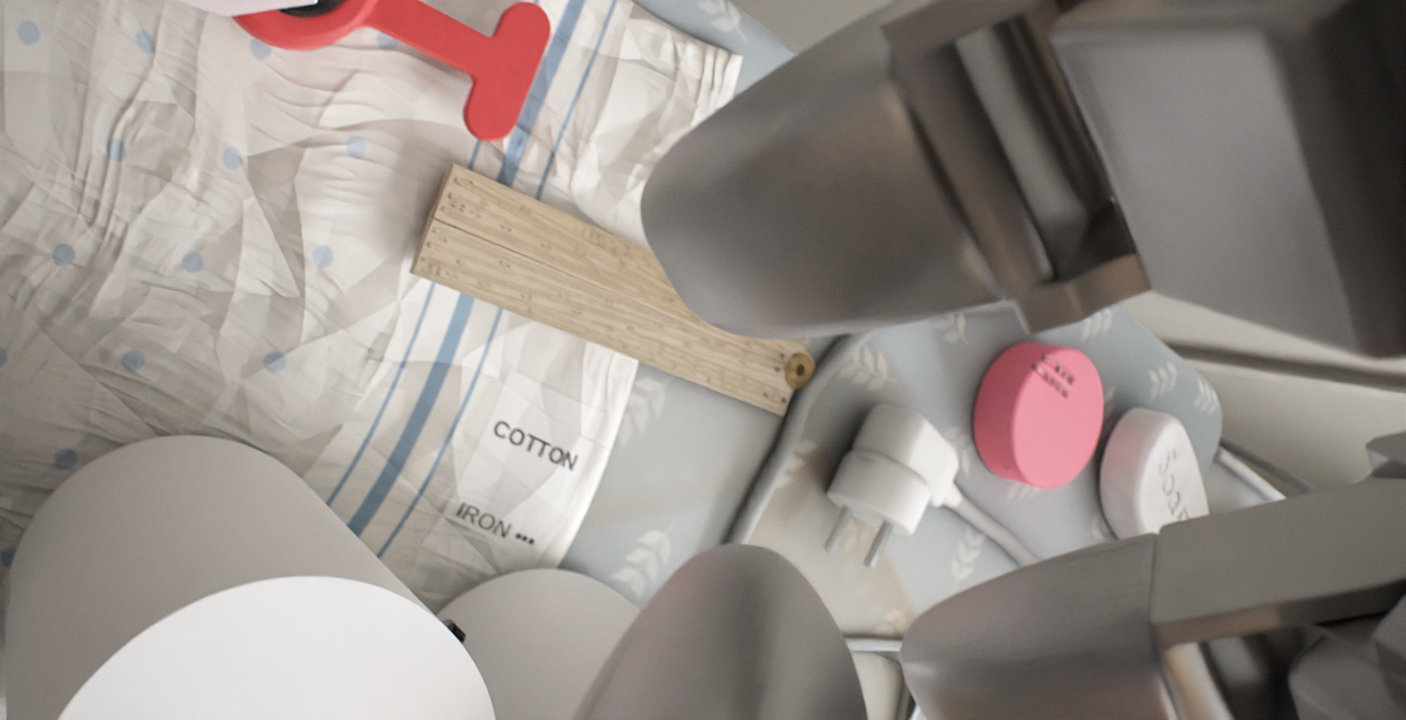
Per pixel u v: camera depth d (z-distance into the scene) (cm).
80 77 26.9
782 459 40.1
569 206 35.0
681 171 9.0
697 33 36.9
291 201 30.1
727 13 37.6
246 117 29.4
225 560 19.4
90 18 26.8
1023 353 45.6
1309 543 8.7
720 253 8.9
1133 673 9.3
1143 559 9.9
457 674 21.7
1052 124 8.3
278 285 30.3
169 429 29.2
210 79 28.7
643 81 35.7
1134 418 49.4
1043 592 10.4
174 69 28.2
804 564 42.2
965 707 10.7
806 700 7.3
